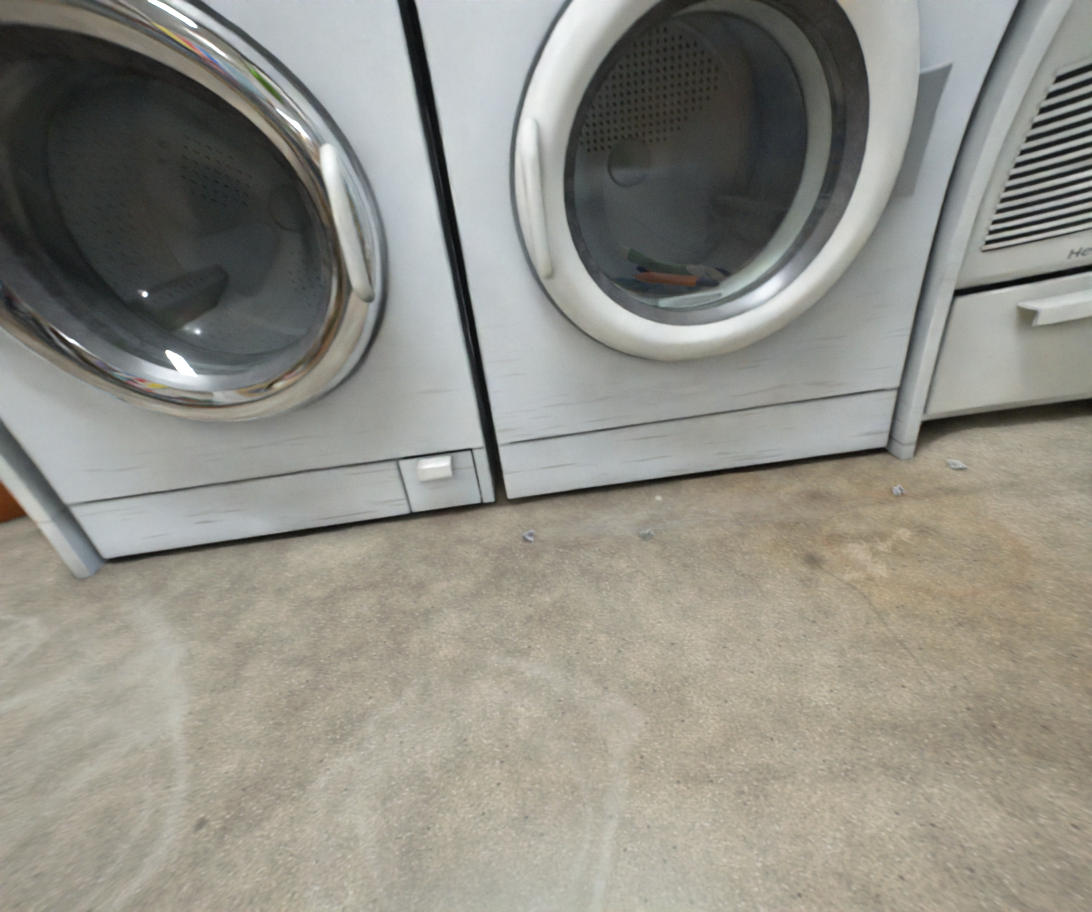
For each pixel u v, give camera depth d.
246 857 0.511
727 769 0.518
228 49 0.588
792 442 0.896
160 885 0.509
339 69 0.632
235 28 0.618
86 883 0.527
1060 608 0.639
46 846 0.560
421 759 0.561
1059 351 0.885
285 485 0.868
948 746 0.521
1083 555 0.702
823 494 0.851
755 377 0.837
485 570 0.789
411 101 0.649
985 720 0.540
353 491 0.882
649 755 0.536
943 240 0.766
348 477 0.869
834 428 0.890
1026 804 0.488
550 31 0.633
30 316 0.691
